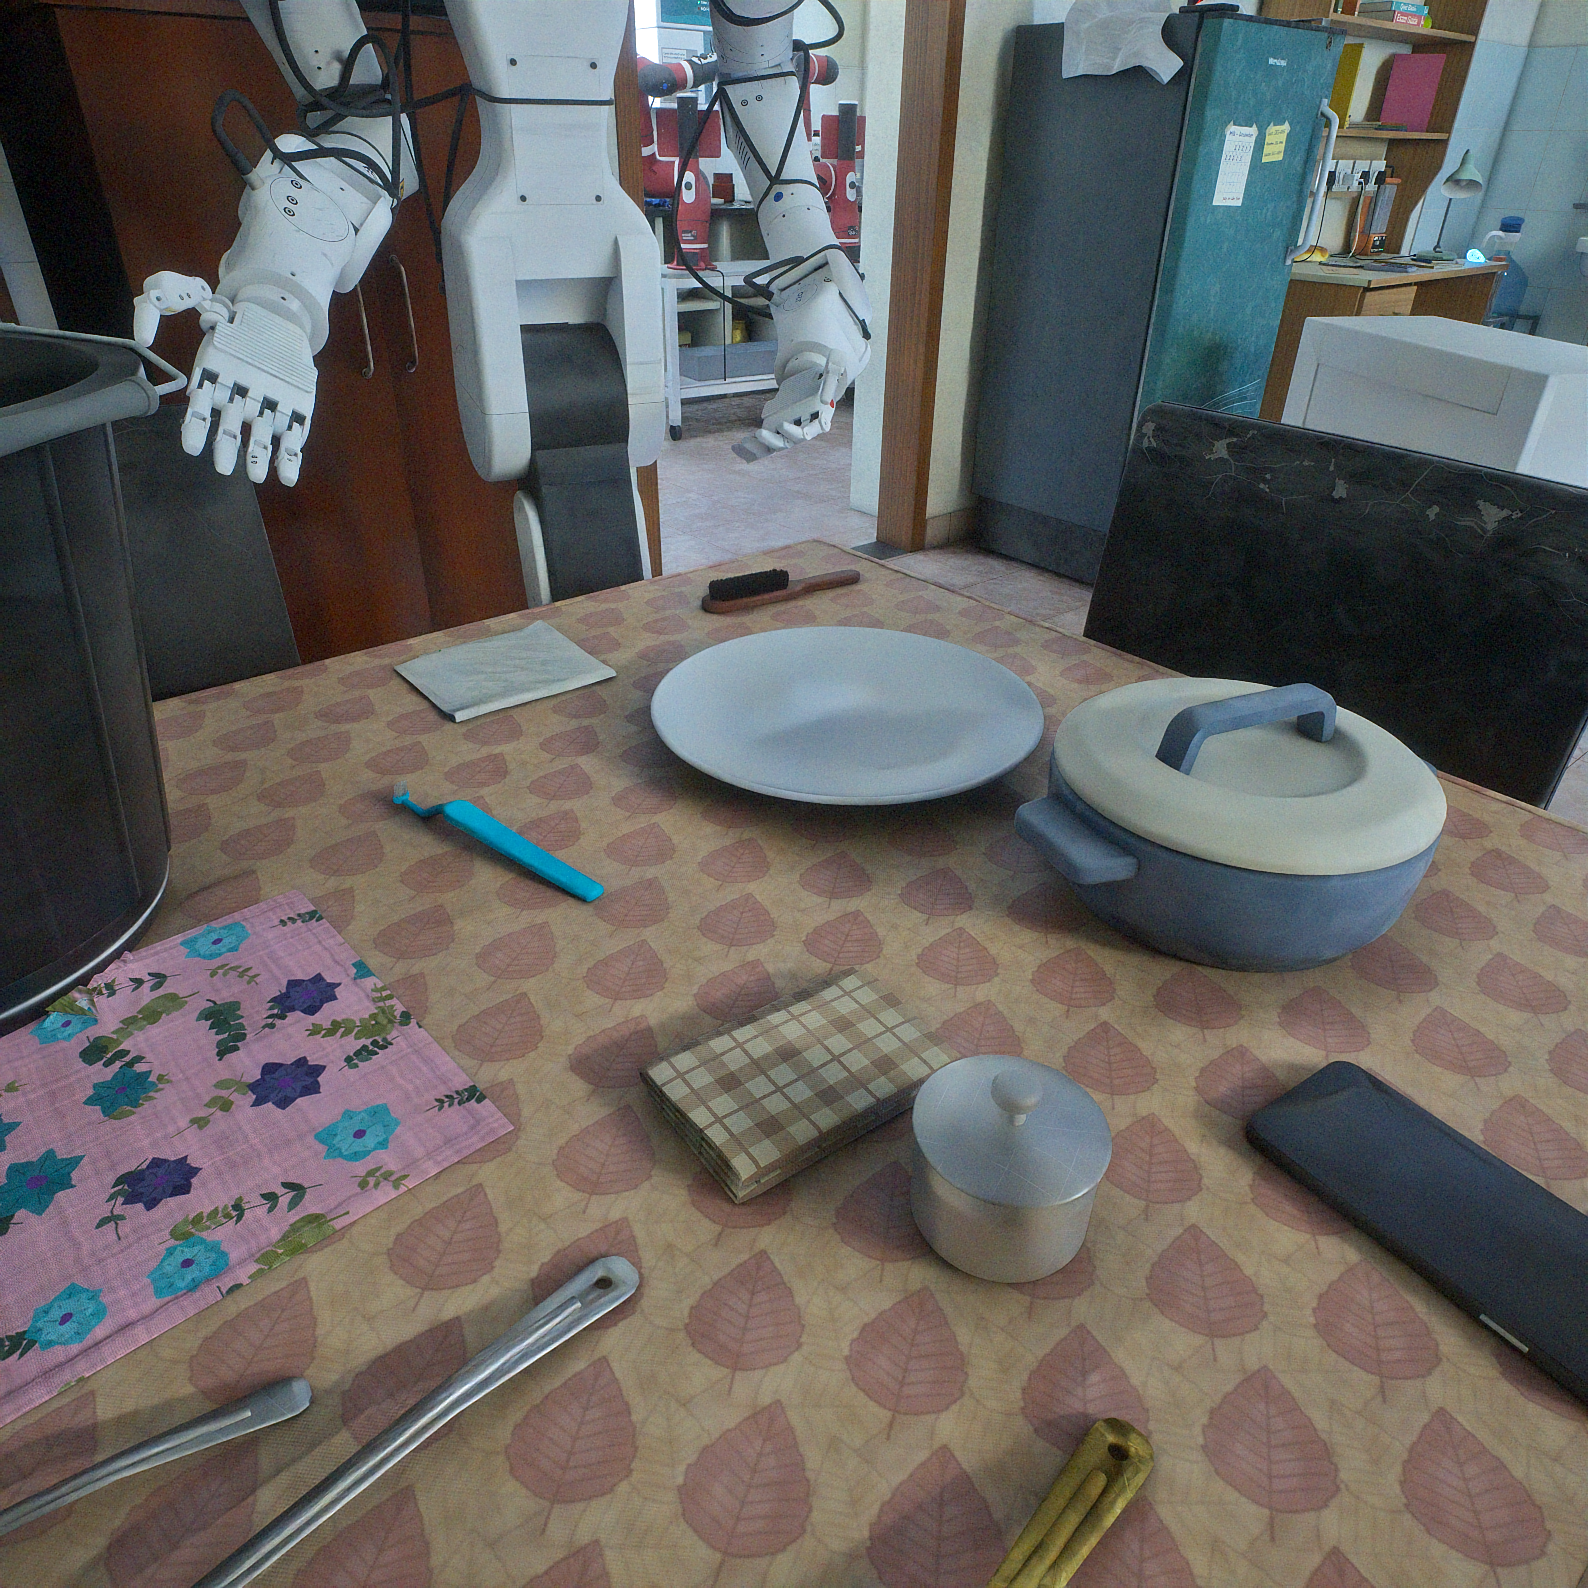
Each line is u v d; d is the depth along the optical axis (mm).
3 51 1883
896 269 3113
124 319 1838
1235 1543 325
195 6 1630
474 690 805
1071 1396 363
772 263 1251
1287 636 841
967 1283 398
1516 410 2061
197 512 846
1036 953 561
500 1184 432
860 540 3540
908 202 3005
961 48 2786
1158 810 524
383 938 564
